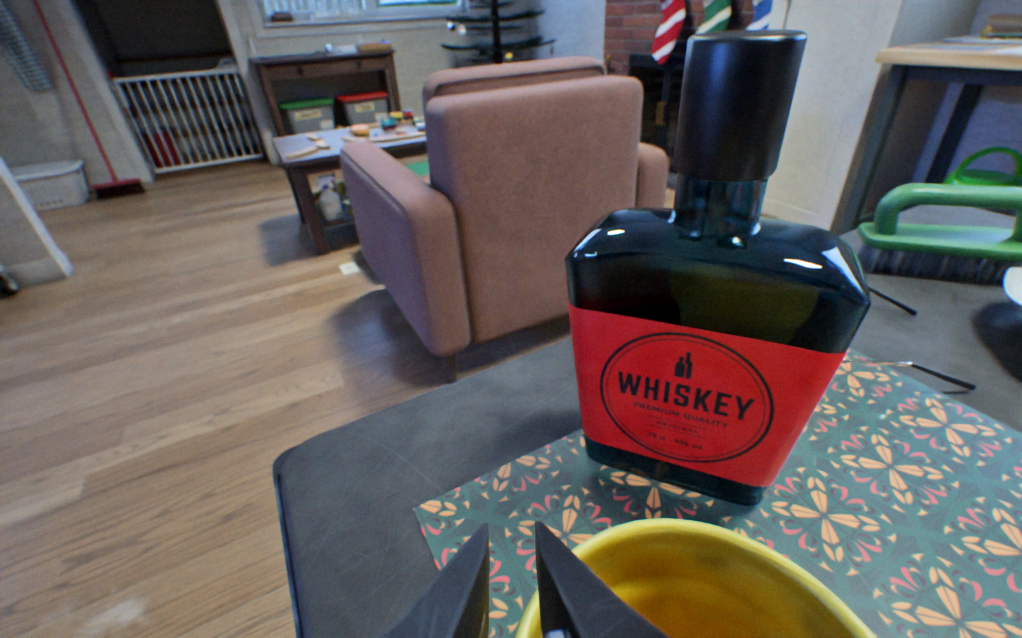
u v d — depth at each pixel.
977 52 1.392
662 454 0.274
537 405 0.351
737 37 0.168
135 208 3.111
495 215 1.225
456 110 1.067
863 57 1.757
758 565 0.151
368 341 1.703
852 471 0.289
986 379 0.352
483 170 1.153
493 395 0.362
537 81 1.254
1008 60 1.326
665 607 0.172
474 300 1.320
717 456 0.258
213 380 1.556
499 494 0.287
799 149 2.065
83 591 0.986
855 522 0.261
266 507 1.137
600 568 0.161
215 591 0.973
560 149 1.227
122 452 1.308
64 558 1.050
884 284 0.472
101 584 0.997
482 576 0.096
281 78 3.408
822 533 0.256
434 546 0.260
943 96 2.011
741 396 0.233
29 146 3.207
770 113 0.179
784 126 0.188
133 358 1.682
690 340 0.228
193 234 2.669
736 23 2.408
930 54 1.467
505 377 0.379
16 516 1.148
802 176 2.089
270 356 1.654
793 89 0.181
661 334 0.233
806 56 1.927
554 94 1.169
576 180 1.299
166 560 1.035
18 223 2.098
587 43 3.850
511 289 1.354
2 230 2.082
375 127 2.640
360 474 0.305
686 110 0.192
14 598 0.980
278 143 2.404
